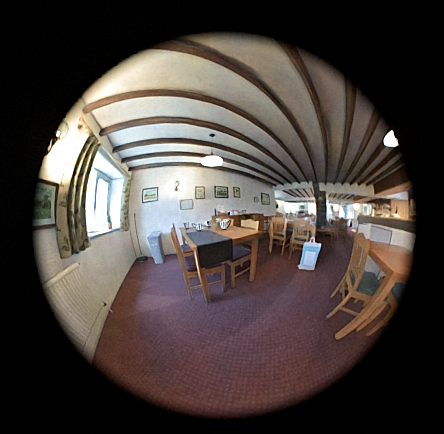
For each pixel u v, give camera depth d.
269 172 2.609
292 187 3.223
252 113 0.507
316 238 2.312
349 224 2.663
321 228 2.015
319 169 1.305
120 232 0.998
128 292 0.549
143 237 1.709
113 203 0.873
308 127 0.357
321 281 0.636
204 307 0.741
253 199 3.477
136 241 1.591
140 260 1.460
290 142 0.896
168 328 0.357
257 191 3.576
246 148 1.438
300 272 1.056
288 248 2.085
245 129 0.869
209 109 0.461
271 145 1.179
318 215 2.332
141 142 0.588
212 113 0.539
